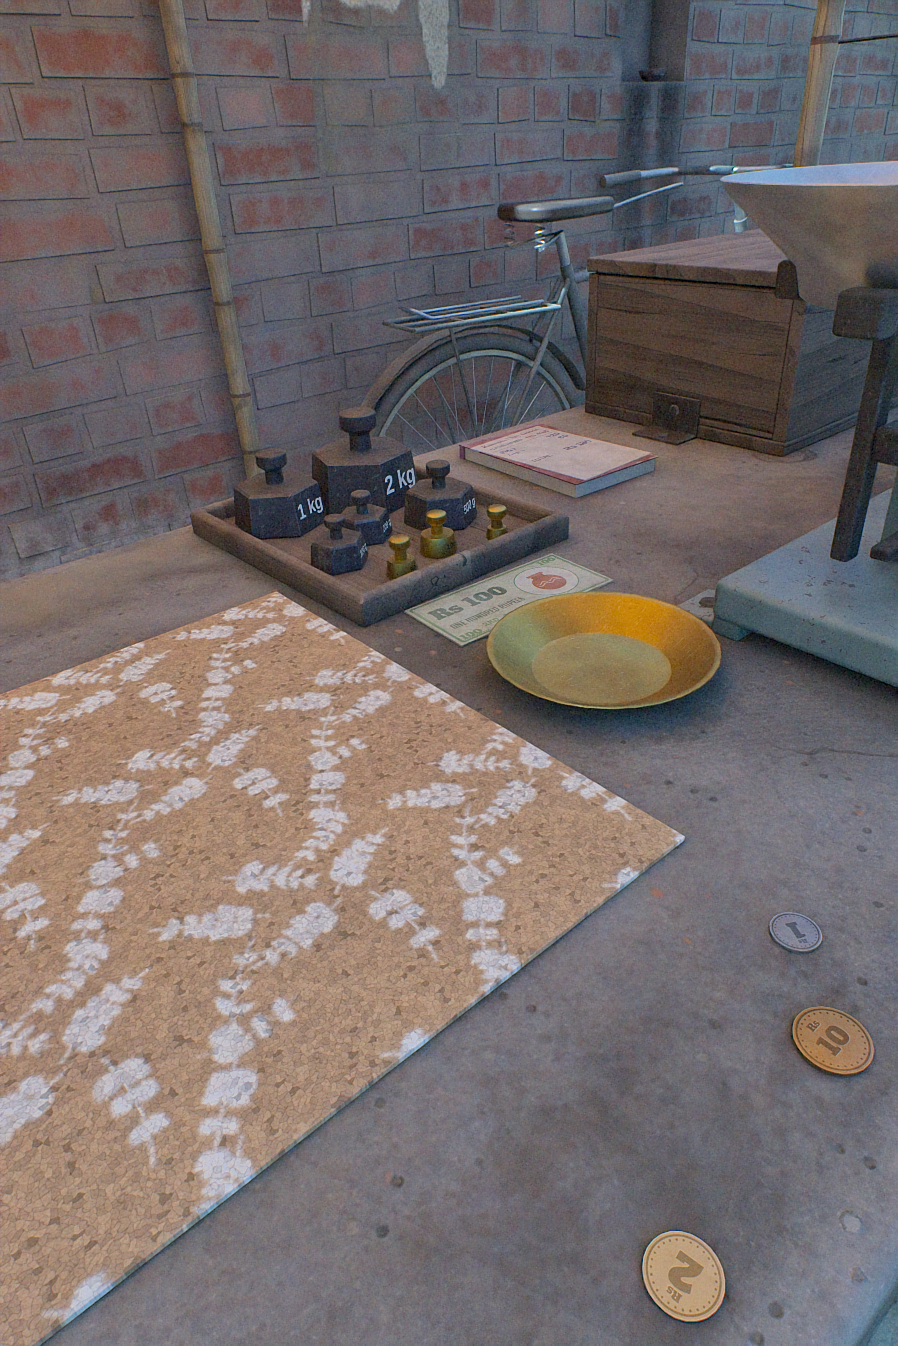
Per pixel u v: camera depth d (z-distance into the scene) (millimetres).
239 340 1767
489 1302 242
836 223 362
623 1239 254
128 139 1560
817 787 422
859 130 3028
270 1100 293
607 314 933
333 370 2013
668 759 446
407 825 408
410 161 1941
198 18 1560
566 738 466
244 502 700
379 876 380
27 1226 262
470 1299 242
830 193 348
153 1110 292
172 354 1756
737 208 2228
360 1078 298
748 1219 257
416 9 1814
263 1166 274
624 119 2306
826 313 793
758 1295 240
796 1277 243
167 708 504
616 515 734
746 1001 321
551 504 763
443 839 398
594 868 378
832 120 2904
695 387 885
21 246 1512
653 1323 235
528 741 465
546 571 642
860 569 534
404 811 416
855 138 3033
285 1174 274
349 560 639
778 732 461
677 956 340
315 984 332
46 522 1716
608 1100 290
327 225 1867
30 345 1579
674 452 870
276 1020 319
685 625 536
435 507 690
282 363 1922
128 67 1516
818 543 570
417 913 361
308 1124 285
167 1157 278
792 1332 232
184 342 1764
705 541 679
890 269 372
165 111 1580
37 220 1514
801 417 835
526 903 362
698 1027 312
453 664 538
